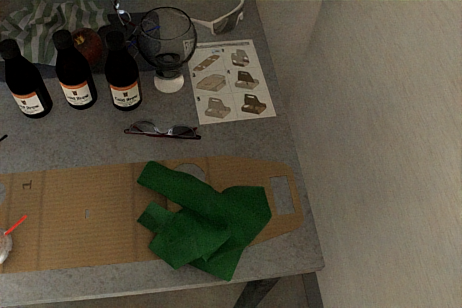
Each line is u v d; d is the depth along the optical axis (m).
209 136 0.741
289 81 1.330
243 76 0.819
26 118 0.725
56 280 0.588
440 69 0.609
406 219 0.746
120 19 0.864
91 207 0.650
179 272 0.614
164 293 1.359
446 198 0.623
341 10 0.938
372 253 0.894
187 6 0.912
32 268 0.591
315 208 1.252
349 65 0.930
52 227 0.626
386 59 0.766
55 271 0.595
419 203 0.700
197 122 0.754
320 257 0.646
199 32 0.872
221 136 0.743
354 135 0.941
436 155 0.641
